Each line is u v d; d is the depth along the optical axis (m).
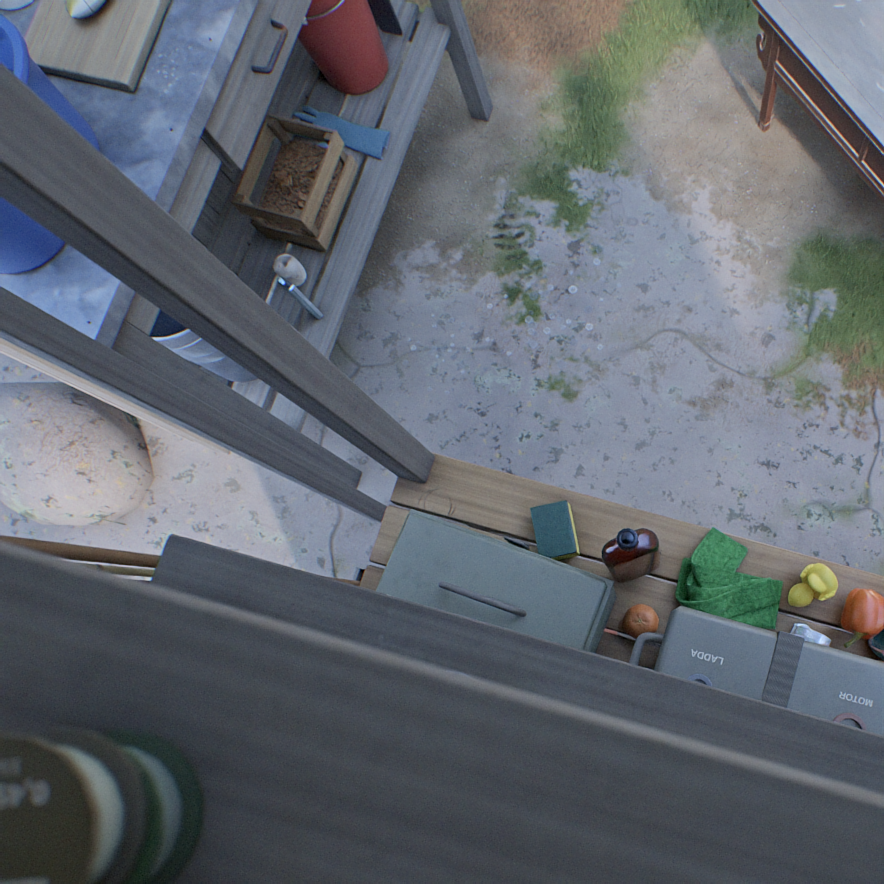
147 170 0.974
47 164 0.368
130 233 0.425
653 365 1.831
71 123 0.920
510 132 1.930
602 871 0.198
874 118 1.560
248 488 1.787
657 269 1.870
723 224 1.888
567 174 1.911
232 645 0.208
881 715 0.681
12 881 0.164
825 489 1.781
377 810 0.201
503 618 0.795
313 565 1.758
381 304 1.858
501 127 1.933
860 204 1.895
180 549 0.519
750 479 1.786
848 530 1.766
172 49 1.002
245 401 1.293
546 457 1.796
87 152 0.386
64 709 0.206
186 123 0.985
